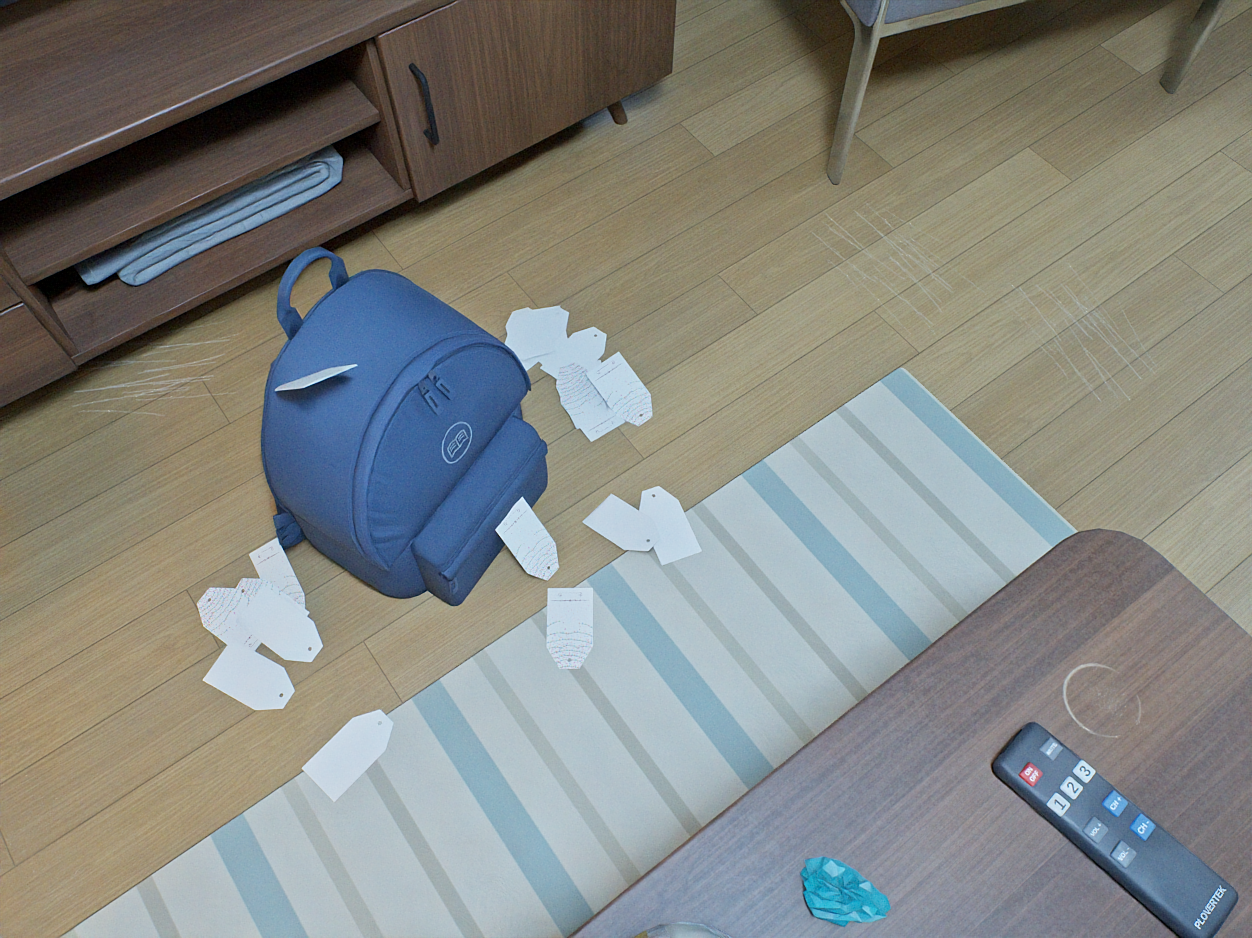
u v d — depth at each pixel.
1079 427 1.460
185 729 1.238
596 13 1.450
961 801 0.802
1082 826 0.775
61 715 1.245
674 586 1.328
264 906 1.137
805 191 1.680
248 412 1.460
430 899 1.142
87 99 1.157
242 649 1.281
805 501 1.391
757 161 1.713
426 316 1.131
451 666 1.278
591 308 1.558
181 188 1.315
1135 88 1.804
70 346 1.336
